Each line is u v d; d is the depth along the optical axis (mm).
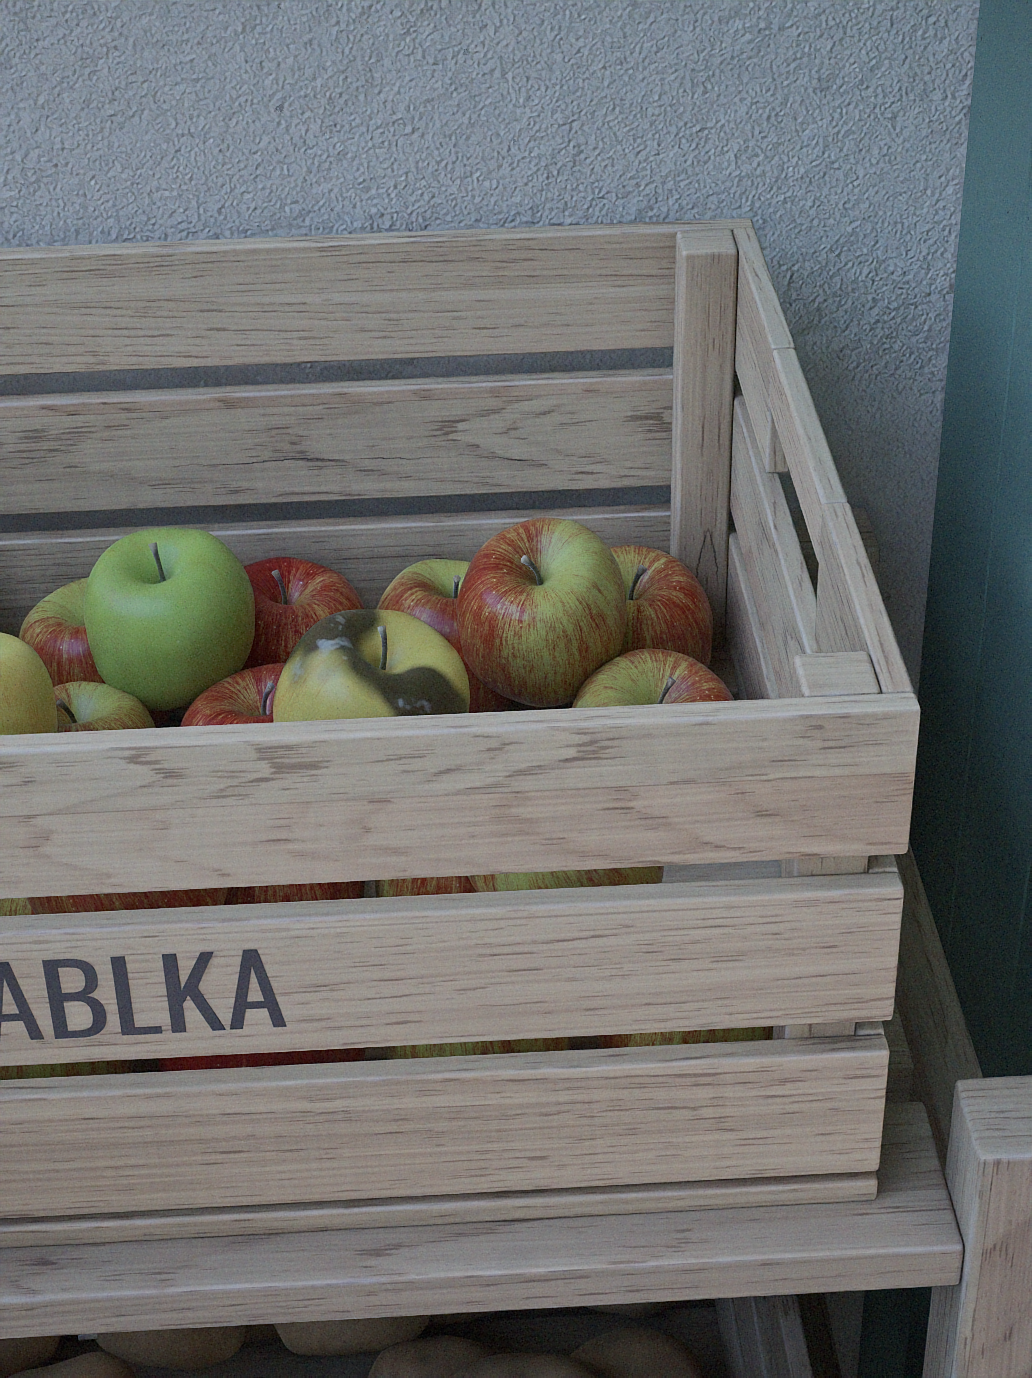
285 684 836
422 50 933
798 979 710
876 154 967
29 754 650
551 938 696
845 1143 748
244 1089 722
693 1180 754
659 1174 751
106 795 659
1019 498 903
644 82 945
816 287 998
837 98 953
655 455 986
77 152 948
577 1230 756
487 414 971
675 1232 755
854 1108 740
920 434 1040
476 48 934
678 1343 1115
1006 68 892
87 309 936
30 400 959
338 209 967
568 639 885
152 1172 739
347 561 1006
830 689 666
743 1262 746
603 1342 1116
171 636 883
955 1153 756
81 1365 1103
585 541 898
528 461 984
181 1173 740
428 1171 745
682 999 712
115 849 669
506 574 894
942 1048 848
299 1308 746
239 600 896
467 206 970
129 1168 737
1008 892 950
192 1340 1110
